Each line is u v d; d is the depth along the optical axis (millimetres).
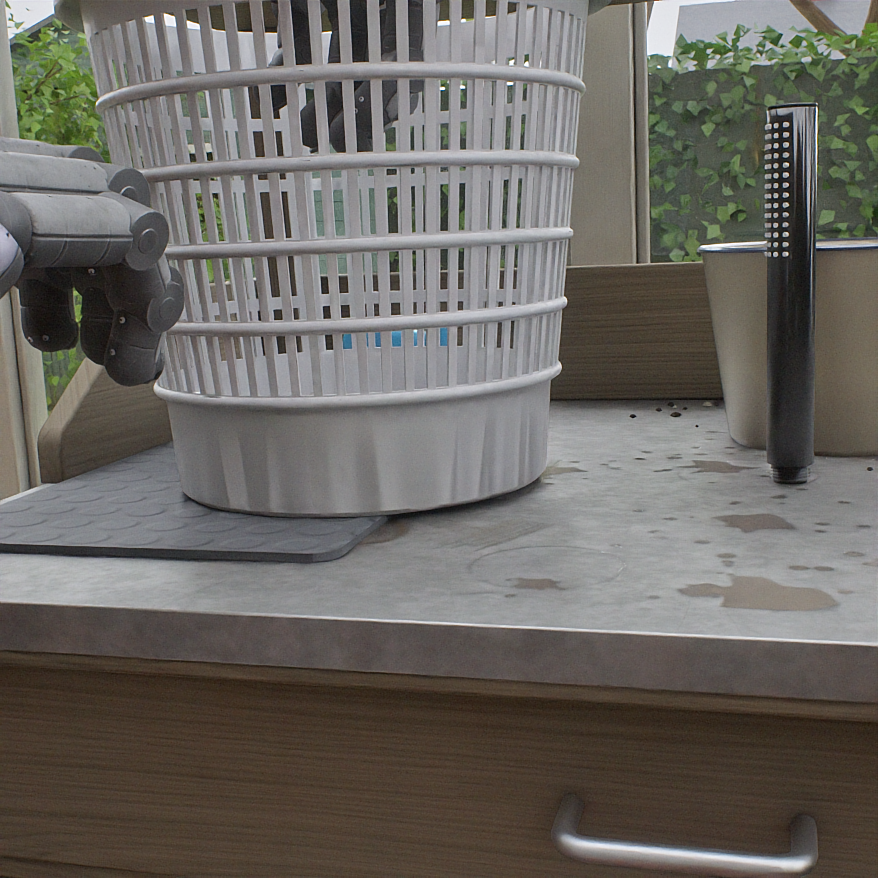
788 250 624
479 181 572
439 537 573
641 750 475
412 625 453
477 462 614
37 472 1263
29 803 561
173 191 579
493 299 593
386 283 566
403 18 536
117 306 488
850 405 707
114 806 549
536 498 645
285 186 786
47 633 499
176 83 554
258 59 538
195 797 536
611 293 966
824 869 463
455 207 568
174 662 486
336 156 547
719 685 425
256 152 989
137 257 459
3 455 1248
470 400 602
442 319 577
